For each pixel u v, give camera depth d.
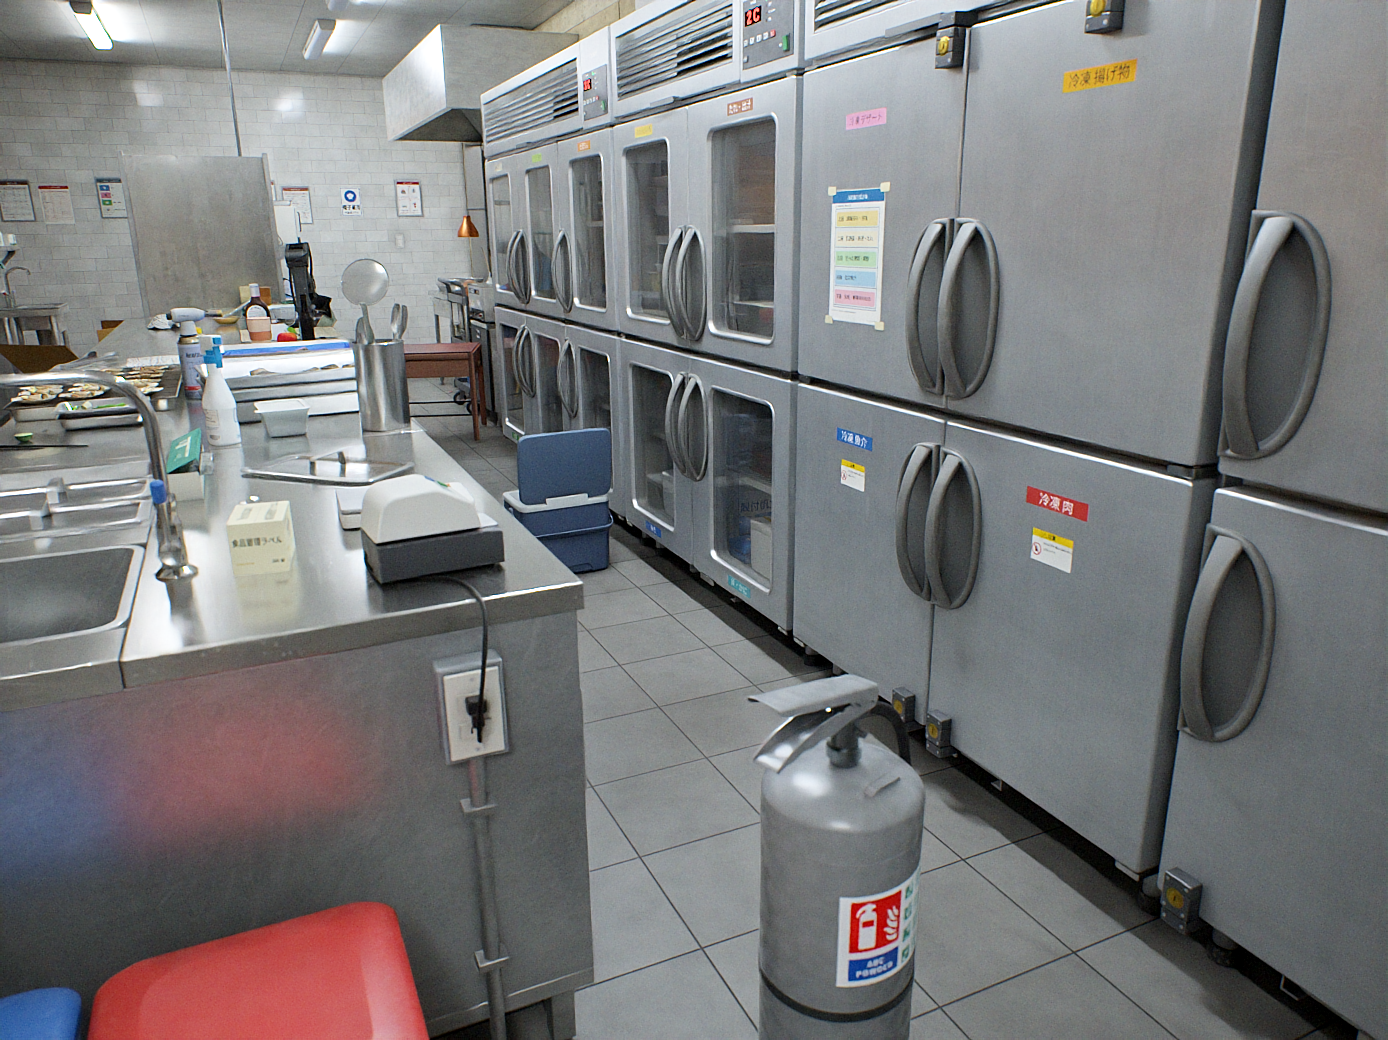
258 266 6.039
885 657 2.354
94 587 1.502
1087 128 1.612
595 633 3.179
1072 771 1.837
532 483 3.525
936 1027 1.594
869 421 2.285
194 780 1.175
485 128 5.090
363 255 9.014
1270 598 1.416
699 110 2.858
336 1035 0.960
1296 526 1.376
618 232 3.563
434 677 1.254
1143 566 1.625
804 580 2.661
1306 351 1.328
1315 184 1.291
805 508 2.605
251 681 1.174
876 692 1.180
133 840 1.163
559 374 4.247
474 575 1.355
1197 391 1.490
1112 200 1.586
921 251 1.969
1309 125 1.288
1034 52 1.692
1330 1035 1.568
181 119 8.155
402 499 1.297
